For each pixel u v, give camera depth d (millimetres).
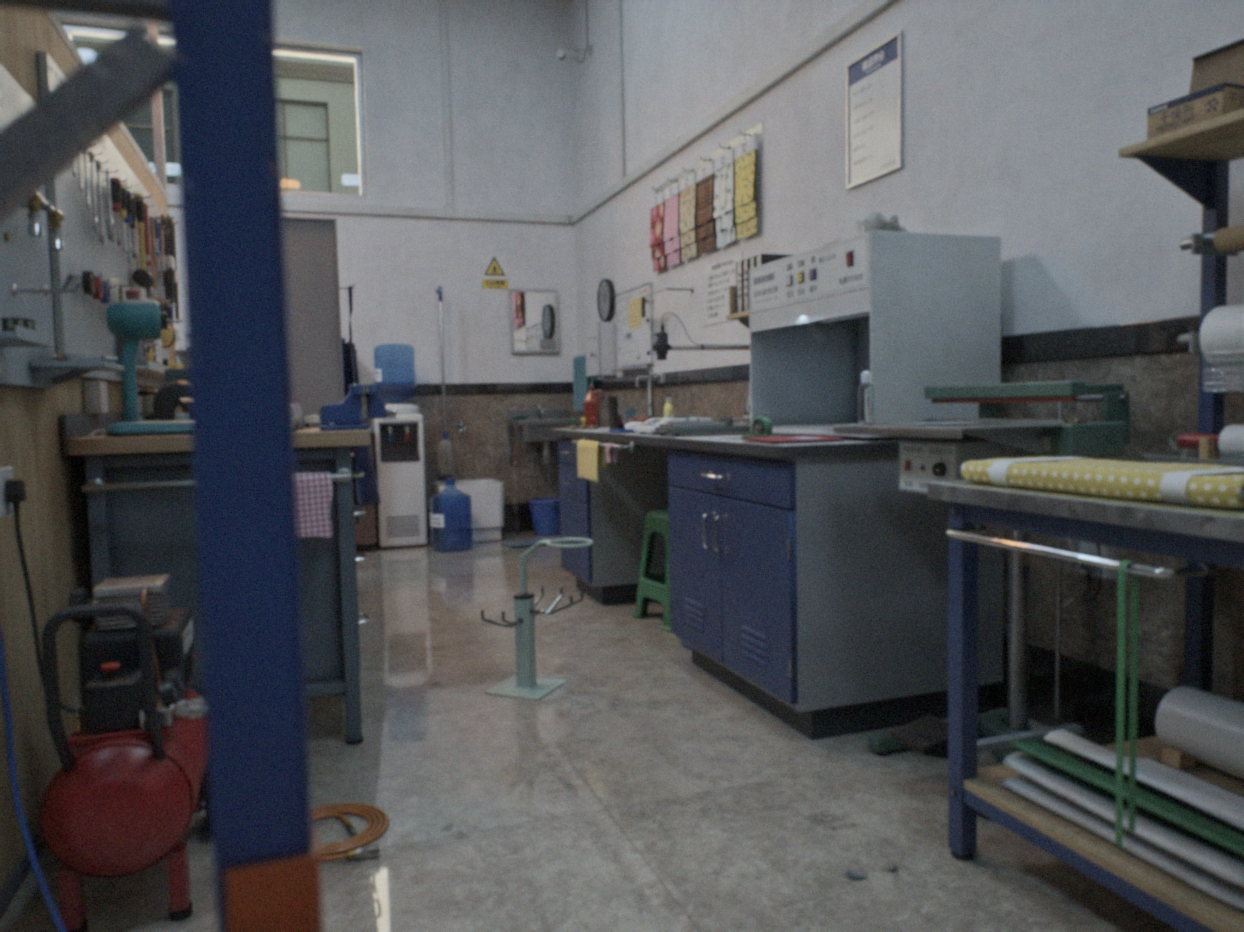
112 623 1768
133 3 426
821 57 3508
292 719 451
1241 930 1274
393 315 6327
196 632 2400
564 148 6658
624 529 4185
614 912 1653
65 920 1593
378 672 3194
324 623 2505
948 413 2531
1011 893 1688
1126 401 2054
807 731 2487
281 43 6070
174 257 3912
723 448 2679
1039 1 2482
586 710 2750
